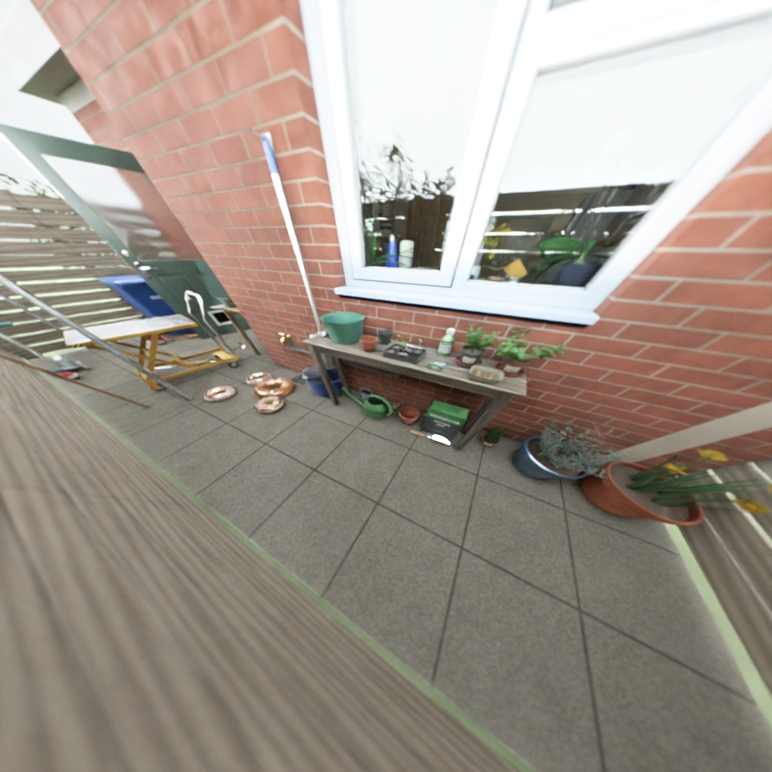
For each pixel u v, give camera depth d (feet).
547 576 2.531
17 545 1.132
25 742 0.614
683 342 1.967
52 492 1.664
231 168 2.561
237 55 1.790
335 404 5.155
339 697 1.305
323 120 2.025
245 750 0.849
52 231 6.267
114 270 7.545
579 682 1.909
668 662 2.012
